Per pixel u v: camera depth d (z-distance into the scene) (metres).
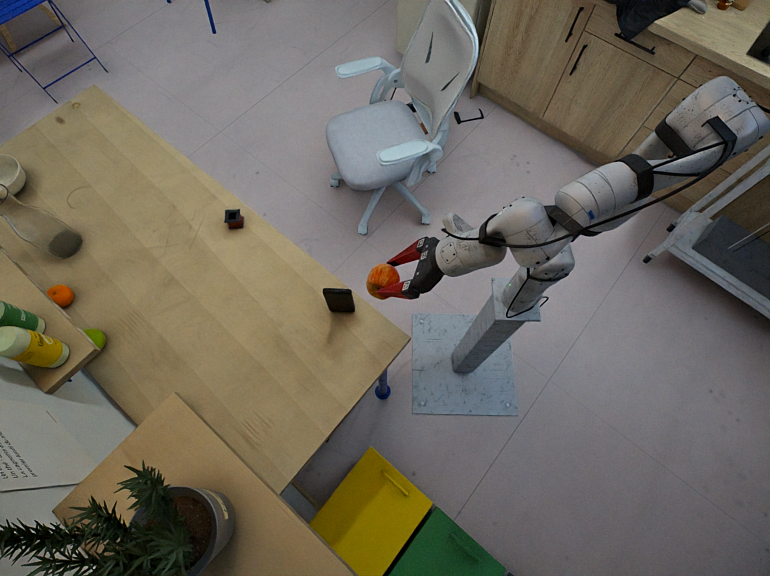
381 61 1.995
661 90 1.970
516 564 1.780
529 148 2.637
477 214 2.446
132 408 1.047
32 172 1.317
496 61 2.449
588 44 2.036
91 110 1.417
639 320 2.207
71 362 0.868
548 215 0.642
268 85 2.816
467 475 1.910
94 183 1.304
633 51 1.927
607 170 0.585
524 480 1.905
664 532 1.832
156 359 1.095
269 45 2.962
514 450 1.954
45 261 1.199
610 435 1.984
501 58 2.412
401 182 2.526
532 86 2.412
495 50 2.400
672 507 1.870
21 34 2.975
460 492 1.883
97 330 1.078
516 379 2.080
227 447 0.616
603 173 0.584
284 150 2.608
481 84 2.726
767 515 1.862
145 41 2.963
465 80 1.648
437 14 1.735
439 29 1.774
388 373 2.084
